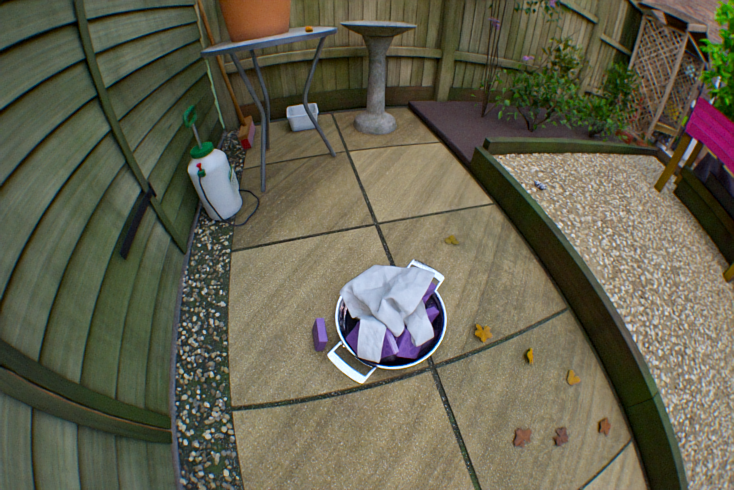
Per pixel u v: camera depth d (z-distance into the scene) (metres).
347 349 0.714
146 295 0.629
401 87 1.929
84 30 0.267
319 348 0.736
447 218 1.149
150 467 0.357
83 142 0.383
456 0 1.378
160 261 0.747
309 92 1.787
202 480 0.447
